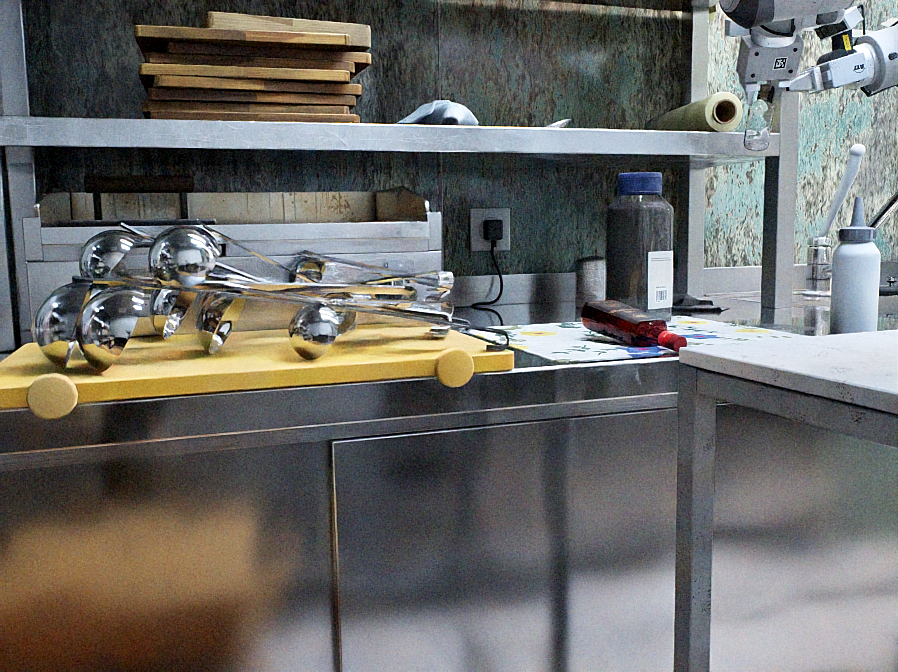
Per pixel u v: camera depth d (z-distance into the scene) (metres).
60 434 0.745
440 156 1.313
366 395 0.831
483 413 0.889
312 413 0.815
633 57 1.674
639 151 1.341
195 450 0.797
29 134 1.061
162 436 0.773
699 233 1.701
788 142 1.428
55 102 1.354
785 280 1.459
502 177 1.614
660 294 1.213
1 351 1.078
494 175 1.608
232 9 1.423
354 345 0.942
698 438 0.783
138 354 0.902
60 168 1.367
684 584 0.808
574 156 1.358
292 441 0.826
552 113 1.632
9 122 1.052
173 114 1.145
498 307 1.571
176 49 1.138
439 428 0.875
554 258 1.669
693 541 0.794
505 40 1.584
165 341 1.007
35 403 0.715
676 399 0.964
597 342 1.064
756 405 0.700
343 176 1.516
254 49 1.174
